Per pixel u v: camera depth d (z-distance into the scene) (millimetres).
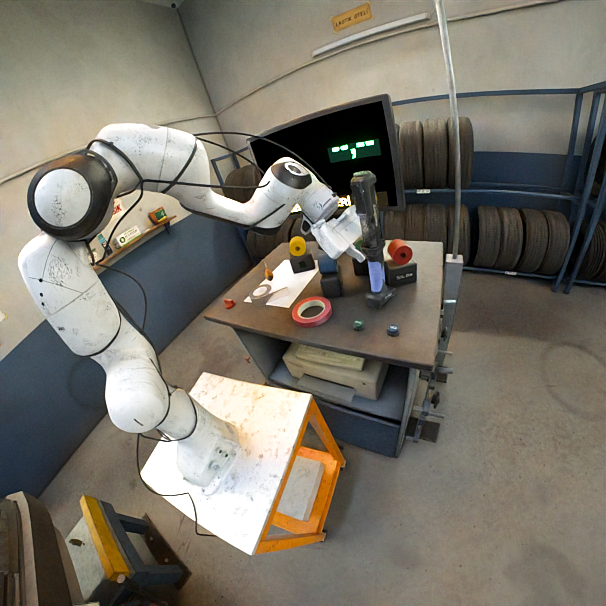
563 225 1189
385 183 623
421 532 751
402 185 614
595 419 711
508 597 396
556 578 362
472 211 1996
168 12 1451
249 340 1006
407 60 1333
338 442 1273
